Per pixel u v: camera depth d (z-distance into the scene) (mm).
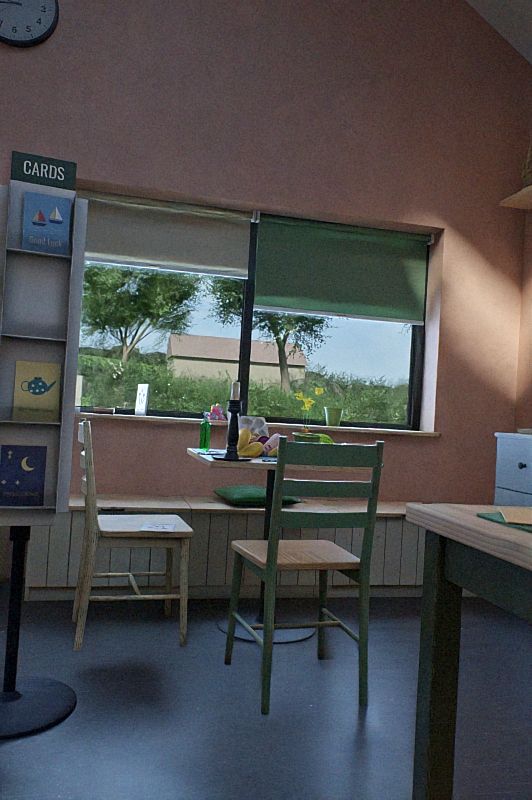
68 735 1827
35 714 1898
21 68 3411
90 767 1674
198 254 3783
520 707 2186
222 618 2894
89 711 1975
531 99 4118
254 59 3702
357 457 2086
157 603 3090
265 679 2024
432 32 3960
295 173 3756
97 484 3494
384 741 1897
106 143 3510
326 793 1620
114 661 2366
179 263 3757
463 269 4005
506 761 1829
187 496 3564
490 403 4046
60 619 2788
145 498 3393
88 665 2318
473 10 4024
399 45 3909
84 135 3484
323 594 2490
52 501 1932
